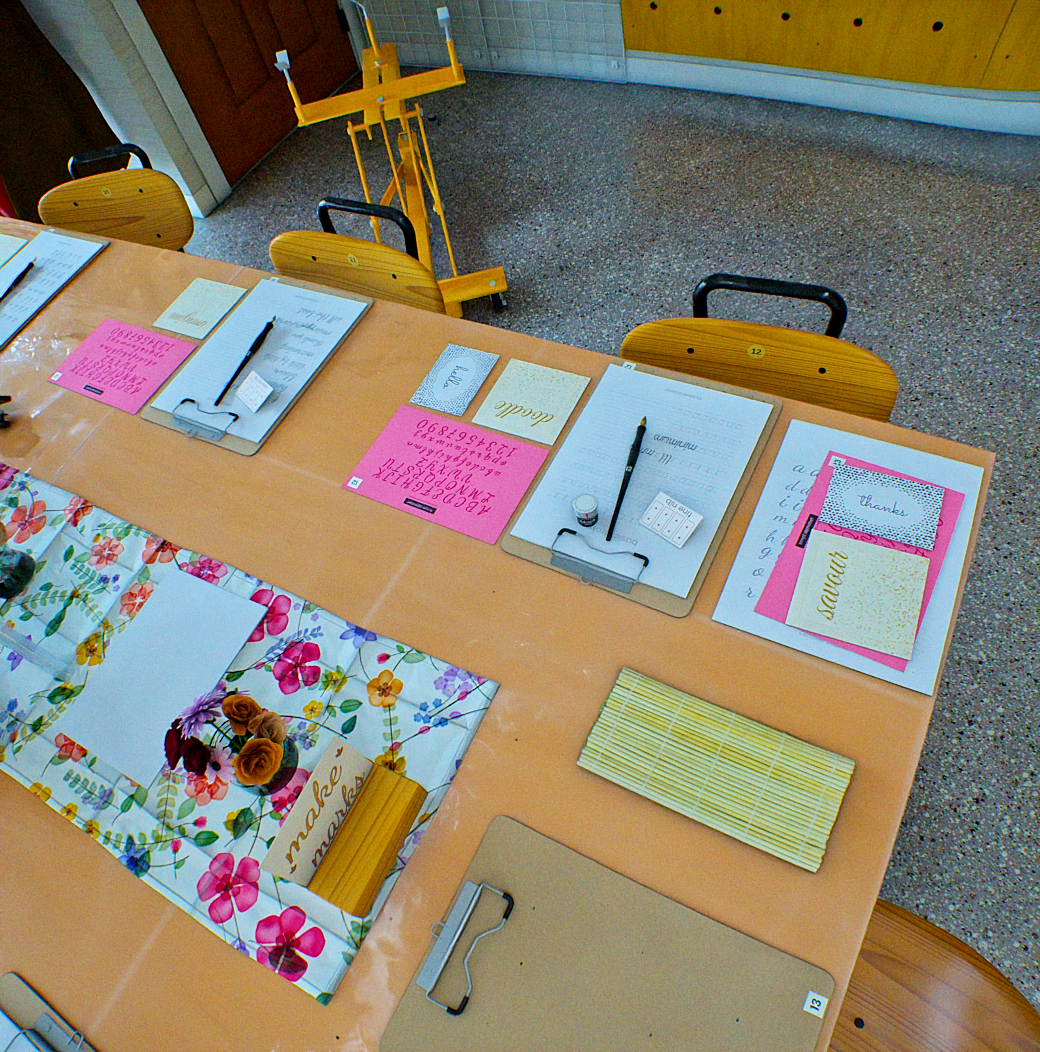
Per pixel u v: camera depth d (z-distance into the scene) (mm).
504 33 2957
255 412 1134
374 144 2948
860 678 777
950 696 1472
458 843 758
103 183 1628
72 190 1641
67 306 1395
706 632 833
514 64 3053
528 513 951
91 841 821
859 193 2316
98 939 760
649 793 743
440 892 736
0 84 2236
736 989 645
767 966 651
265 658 909
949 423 1811
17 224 1624
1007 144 2341
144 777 847
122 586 1006
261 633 929
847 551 850
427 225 2472
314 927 735
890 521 861
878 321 2021
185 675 909
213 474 1089
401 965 705
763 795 724
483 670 853
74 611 998
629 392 1030
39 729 908
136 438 1159
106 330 1324
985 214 2181
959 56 2223
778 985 641
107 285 1406
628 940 683
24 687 946
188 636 939
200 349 1238
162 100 2540
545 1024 656
